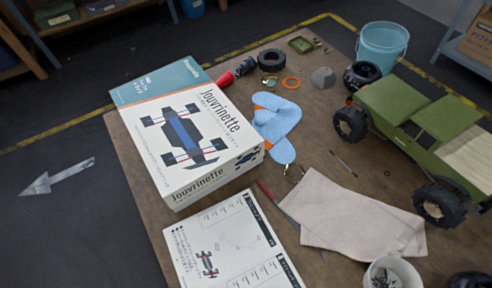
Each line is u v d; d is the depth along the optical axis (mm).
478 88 1909
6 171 1793
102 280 1370
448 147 632
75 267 1415
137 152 878
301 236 682
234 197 759
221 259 671
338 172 787
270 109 931
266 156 835
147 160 727
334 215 712
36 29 2190
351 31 2382
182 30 2575
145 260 1410
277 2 2736
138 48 2463
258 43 2377
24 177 1756
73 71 2342
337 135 860
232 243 691
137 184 811
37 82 2291
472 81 1950
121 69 2311
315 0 2708
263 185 770
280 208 733
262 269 652
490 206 608
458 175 598
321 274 639
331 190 753
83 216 1574
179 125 788
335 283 626
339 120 808
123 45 2506
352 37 2333
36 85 2270
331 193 746
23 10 2375
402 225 677
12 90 2254
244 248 682
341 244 669
